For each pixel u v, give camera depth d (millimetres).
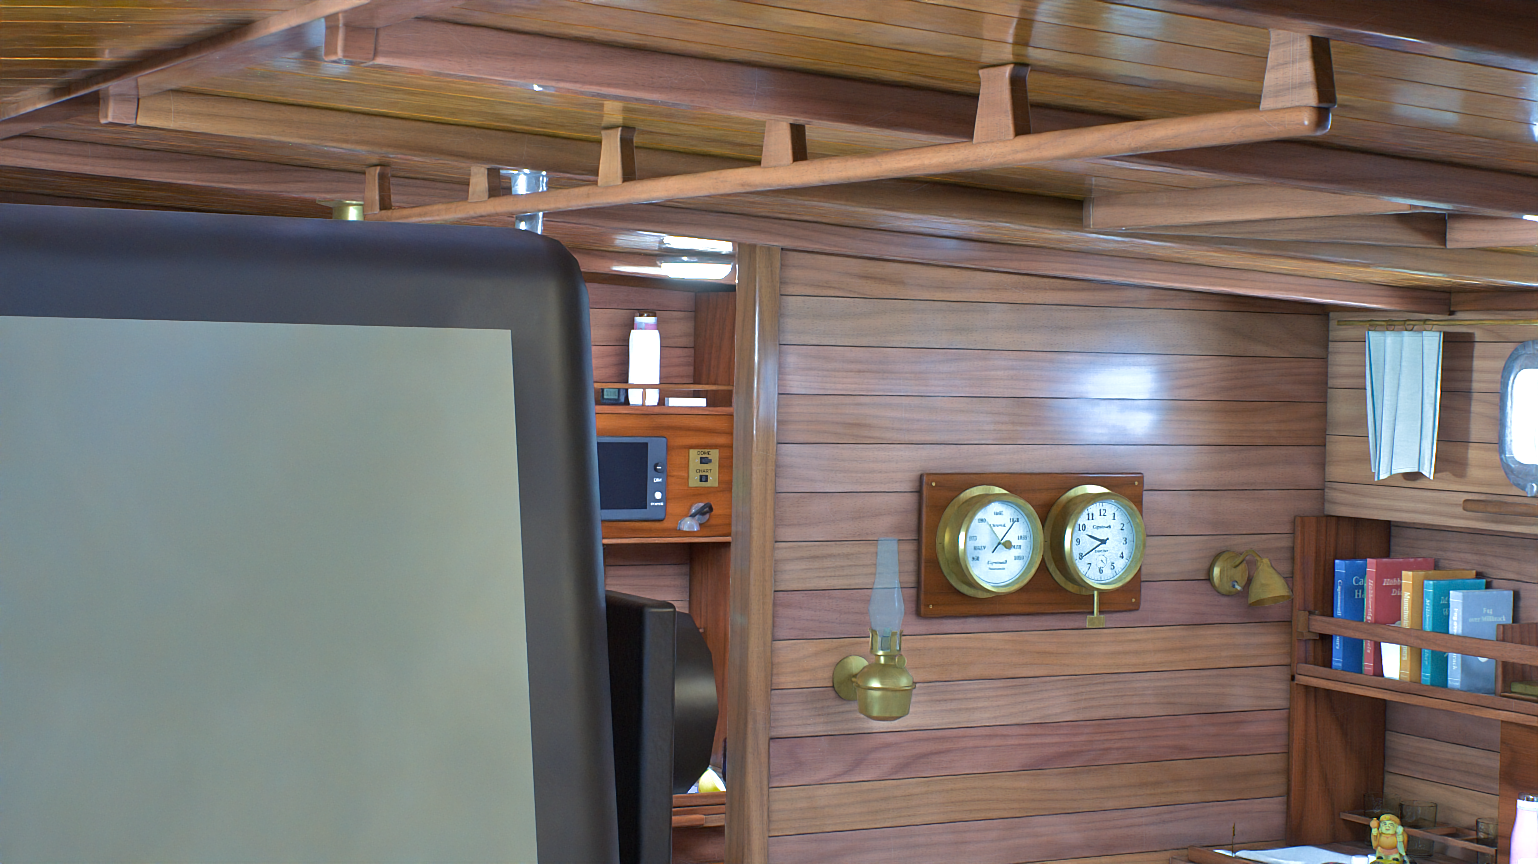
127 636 255
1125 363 4985
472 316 278
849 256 4672
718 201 3954
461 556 273
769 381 4596
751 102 2426
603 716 281
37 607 251
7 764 247
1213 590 5107
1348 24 1743
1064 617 4936
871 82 2489
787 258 4619
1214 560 5099
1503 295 4780
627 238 4910
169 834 254
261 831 258
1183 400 5056
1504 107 2380
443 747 269
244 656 260
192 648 258
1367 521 5268
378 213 3703
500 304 280
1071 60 2266
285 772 260
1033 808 4916
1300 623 5175
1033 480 4867
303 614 264
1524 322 4613
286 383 266
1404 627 4941
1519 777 4801
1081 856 4973
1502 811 4838
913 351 4753
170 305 262
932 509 4761
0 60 2593
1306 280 4729
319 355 268
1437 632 4860
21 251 256
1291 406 5186
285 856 259
